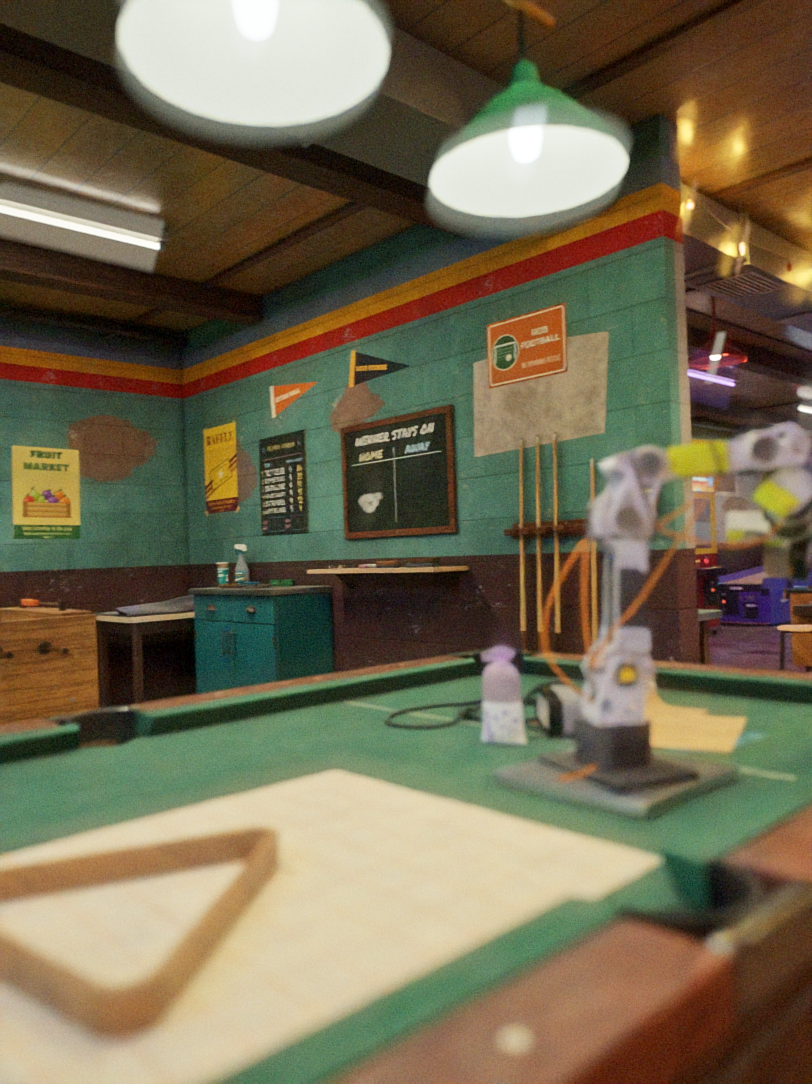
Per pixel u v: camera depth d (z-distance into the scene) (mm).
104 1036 534
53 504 5424
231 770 1220
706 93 3096
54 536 5421
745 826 784
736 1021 541
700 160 3637
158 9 1064
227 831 841
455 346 4051
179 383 6070
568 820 940
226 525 5668
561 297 3582
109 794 1116
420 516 4239
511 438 3802
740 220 4061
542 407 3668
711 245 3912
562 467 3596
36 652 2711
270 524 5257
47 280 4420
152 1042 532
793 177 3842
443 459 4110
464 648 4046
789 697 1579
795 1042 642
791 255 4539
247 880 729
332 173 3307
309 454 4950
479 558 3962
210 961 636
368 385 4539
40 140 3258
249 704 1603
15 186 3643
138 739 1458
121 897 766
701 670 1749
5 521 5222
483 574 3945
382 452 4446
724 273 4317
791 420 11329
